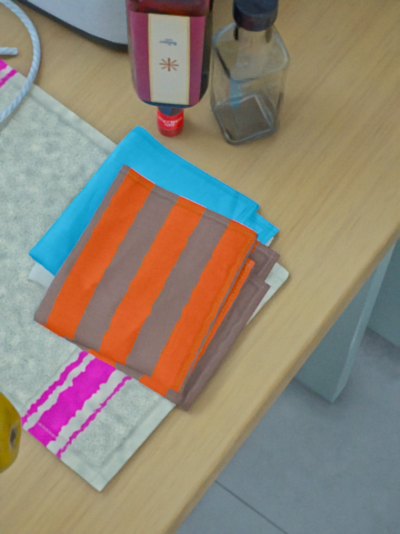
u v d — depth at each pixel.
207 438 0.862
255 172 0.949
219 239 0.907
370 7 1.014
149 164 0.936
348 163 0.954
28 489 0.845
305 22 1.007
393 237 0.943
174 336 0.875
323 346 1.699
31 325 0.890
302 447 1.815
